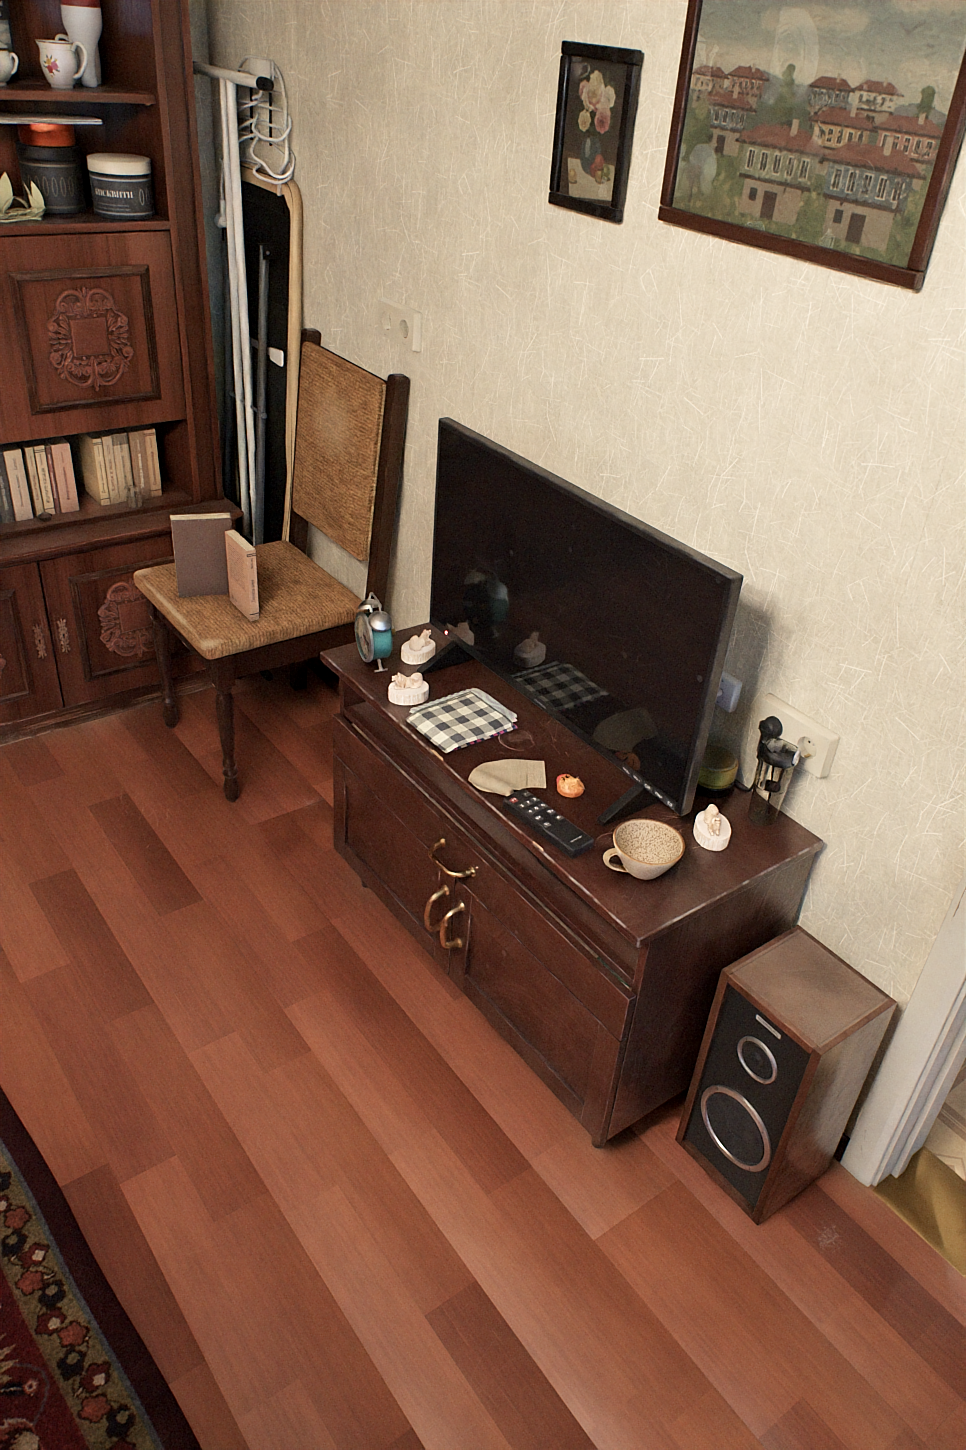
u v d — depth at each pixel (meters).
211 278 2.974
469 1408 1.583
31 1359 1.581
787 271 1.538
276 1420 1.548
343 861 2.549
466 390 2.235
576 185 1.801
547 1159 1.935
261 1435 1.531
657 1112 2.037
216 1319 1.658
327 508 2.655
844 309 1.483
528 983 1.904
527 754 1.904
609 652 1.740
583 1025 1.779
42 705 2.818
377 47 2.143
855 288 1.461
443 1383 1.608
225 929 2.336
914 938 1.704
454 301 2.181
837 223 1.440
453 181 2.074
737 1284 1.772
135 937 2.295
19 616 2.658
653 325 1.771
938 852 1.619
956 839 1.587
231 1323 1.655
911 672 1.566
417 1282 1.731
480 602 2.001
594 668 1.784
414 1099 2.017
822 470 1.588
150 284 2.523
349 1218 1.811
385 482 2.477
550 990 1.833
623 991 1.662
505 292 2.046
